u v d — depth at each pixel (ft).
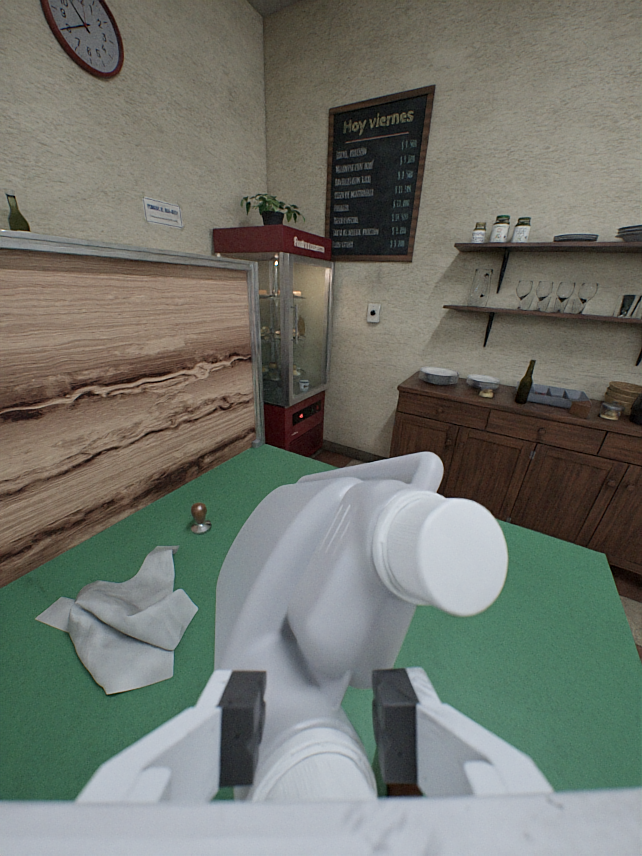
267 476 3.871
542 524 5.829
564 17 4.568
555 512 5.643
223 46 5.961
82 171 4.631
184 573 2.527
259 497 3.482
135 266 2.607
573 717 1.754
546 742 1.648
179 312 3.058
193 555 2.699
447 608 0.261
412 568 0.271
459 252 6.280
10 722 1.616
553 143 5.099
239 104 6.566
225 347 3.675
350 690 1.837
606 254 5.250
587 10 4.439
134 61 4.826
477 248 5.680
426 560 0.262
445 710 0.240
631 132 4.649
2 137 3.862
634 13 4.246
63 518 2.589
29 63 3.891
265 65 6.815
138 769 0.186
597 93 4.677
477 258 6.167
